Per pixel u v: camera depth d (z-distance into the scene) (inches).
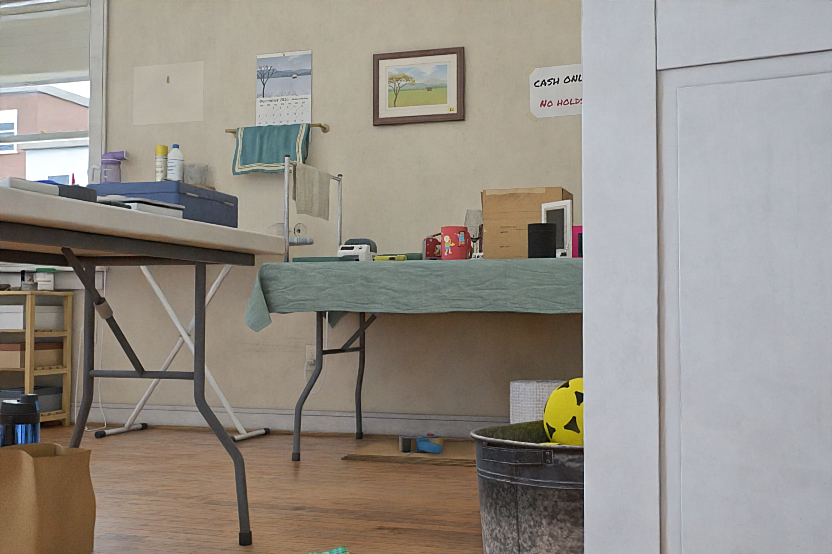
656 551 40.45
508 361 160.84
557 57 160.33
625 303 41.45
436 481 123.29
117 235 71.26
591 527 41.79
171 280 181.07
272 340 174.21
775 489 38.39
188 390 179.05
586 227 42.39
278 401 173.38
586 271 42.31
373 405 167.82
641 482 40.85
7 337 191.95
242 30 178.55
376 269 135.42
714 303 39.75
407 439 142.21
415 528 96.12
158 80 183.62
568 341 157.93
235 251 89.05
